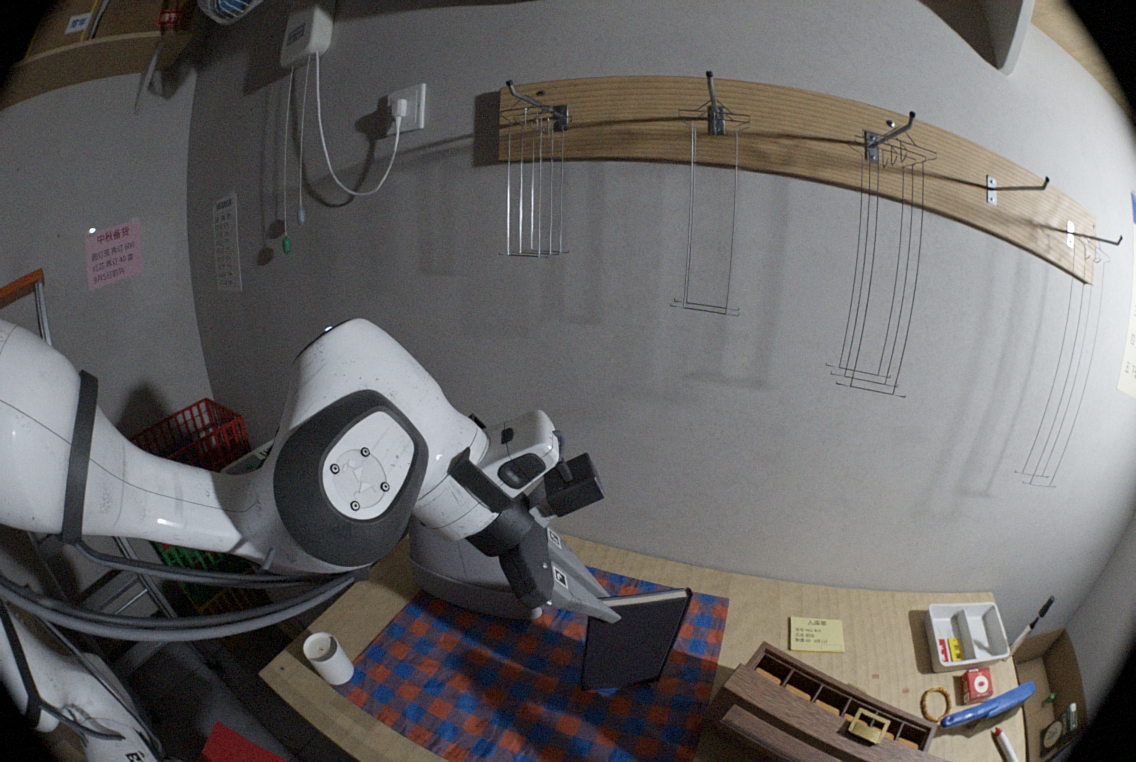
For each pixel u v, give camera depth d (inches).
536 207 23.30
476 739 15.21
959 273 14.72
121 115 23.56
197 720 26.97
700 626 22.17
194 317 47.62
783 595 23.64
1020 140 9.24
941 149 12.46
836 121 14.79
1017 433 14.76
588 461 13.61
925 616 18.30
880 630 18.72
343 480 8.11
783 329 20.34
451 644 20.90
